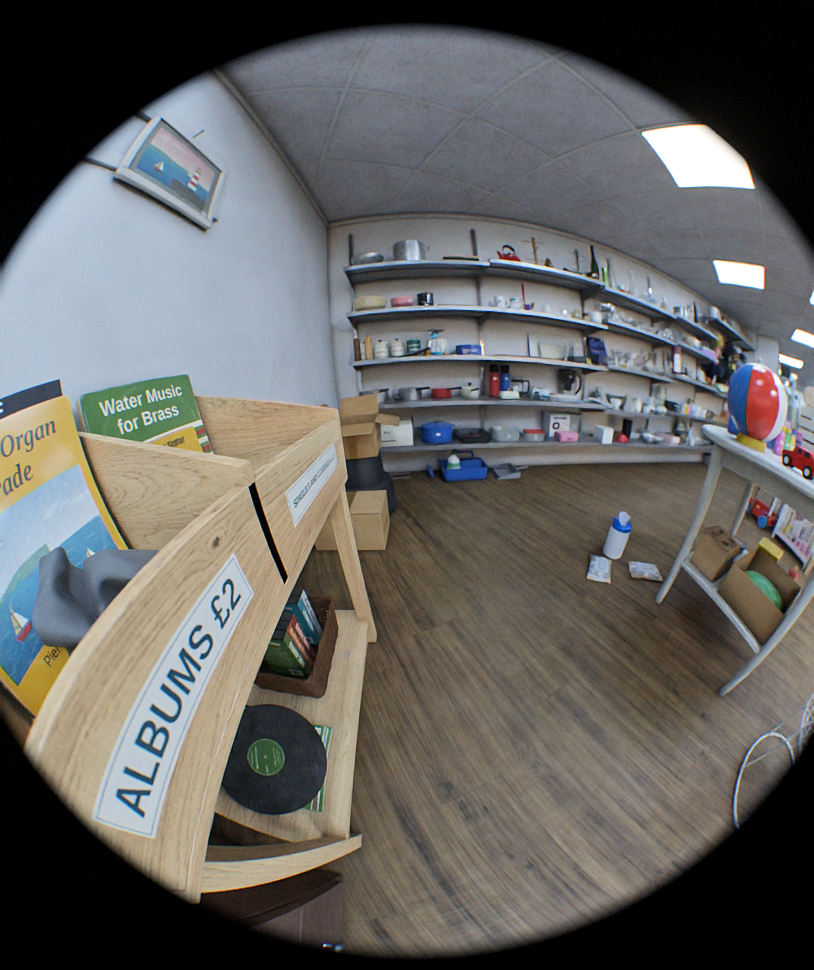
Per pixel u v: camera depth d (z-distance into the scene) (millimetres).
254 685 528
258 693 508
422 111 316
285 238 863
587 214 994
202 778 67
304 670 553
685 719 304
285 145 420
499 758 434
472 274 1582
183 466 210
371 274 1503
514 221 1372
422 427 1942
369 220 1397
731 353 1362
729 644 419
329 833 198
